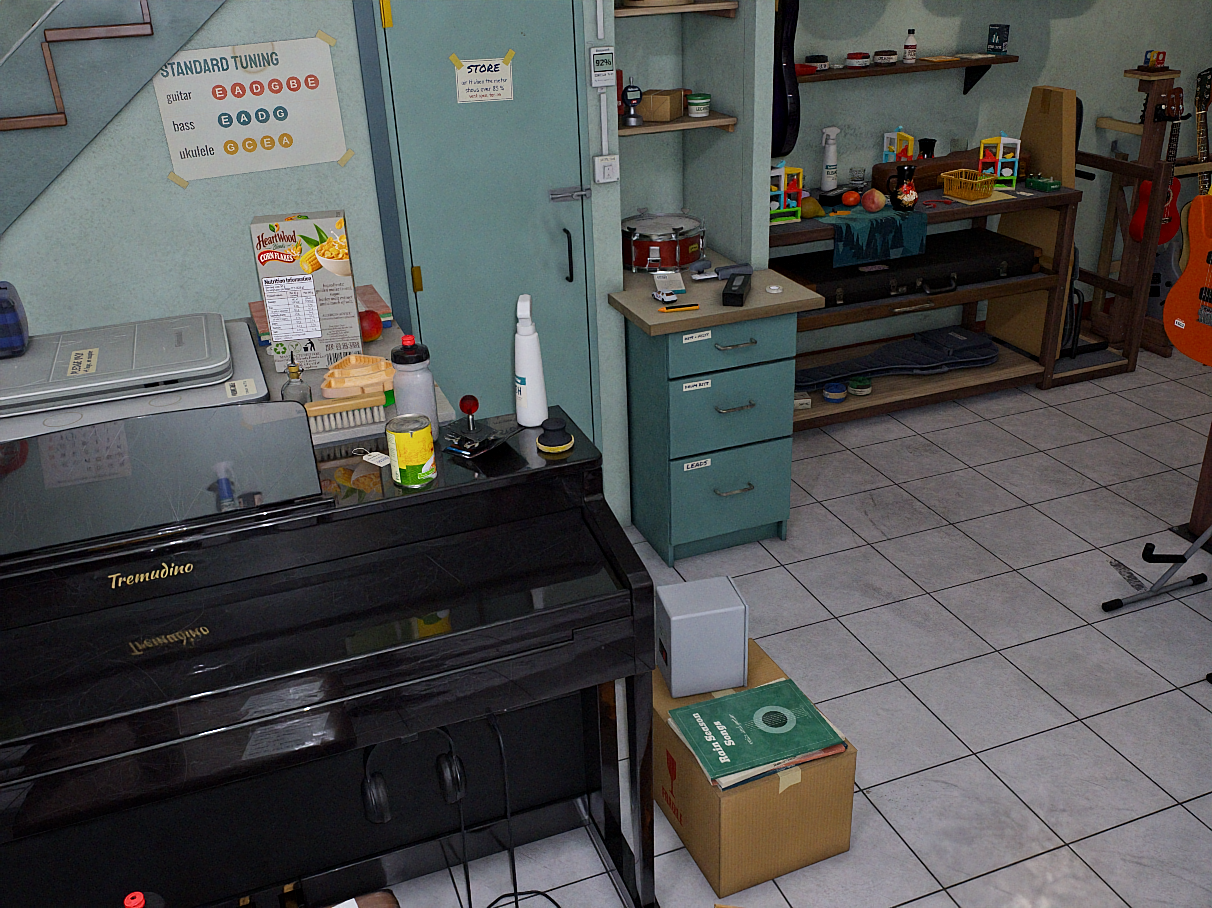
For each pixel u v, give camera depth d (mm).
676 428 3159
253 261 2860
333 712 1699
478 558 1900
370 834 2213
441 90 2856
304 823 2146
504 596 1820
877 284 4073
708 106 3324
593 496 1982
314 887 2201
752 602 3186
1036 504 3637
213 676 1660
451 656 1737
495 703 1802
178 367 2149
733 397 3186
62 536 1722
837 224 3835
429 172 2928
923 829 2377
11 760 1545
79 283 2734
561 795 2354
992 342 4576
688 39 3502
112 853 2020
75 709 1602
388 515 1859
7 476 1689
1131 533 3448
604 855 2316
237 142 2733
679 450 3193
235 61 2660
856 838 2362
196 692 1614
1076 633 2990
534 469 1915
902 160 4460
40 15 3233
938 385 4313
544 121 2983
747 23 3130
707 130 3496
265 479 1812
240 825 2095
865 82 4264
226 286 2861
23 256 2666
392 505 1842
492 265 3091
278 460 1816
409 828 2243
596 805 2317
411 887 2289
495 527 1946
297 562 1837
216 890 2135
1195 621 3018
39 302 2719
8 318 2195
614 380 3376
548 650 1798
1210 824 2358
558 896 2253
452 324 3118
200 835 2072
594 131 3045
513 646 1773
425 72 2824
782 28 3242
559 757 2310
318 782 2119
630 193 3695
